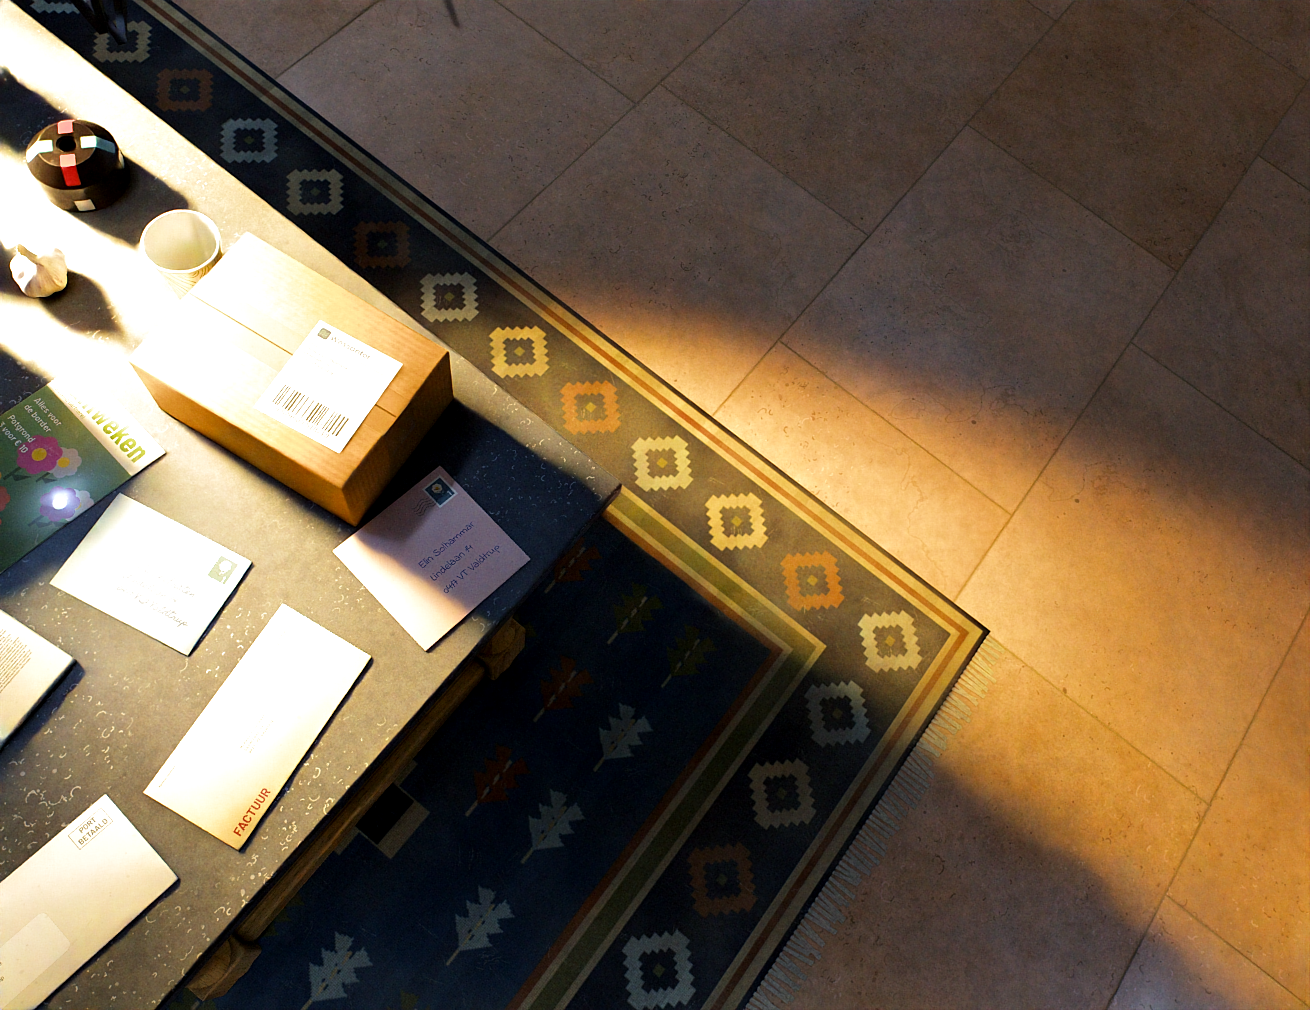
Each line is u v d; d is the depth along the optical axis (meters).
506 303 2.156
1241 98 2.696
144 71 2.226
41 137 1.190
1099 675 2.062
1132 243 2.469
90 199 1.215
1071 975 1.849
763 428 2.147
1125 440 2.268
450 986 1.692
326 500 1.106
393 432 1.087
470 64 2.368
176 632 1.073
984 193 2.456
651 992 1.733
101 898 0.977
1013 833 1.924
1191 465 2.270
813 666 1.975
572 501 1.191
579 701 1.886
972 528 2.136
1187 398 2.332
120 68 2.220
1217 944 1.907
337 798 1.041
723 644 1.964
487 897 1.747
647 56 2.453
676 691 1.919
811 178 2.396
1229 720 2.069
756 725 1.919
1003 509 2.164
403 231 2.180
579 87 2.391
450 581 1.135
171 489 1.127
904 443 2.183
